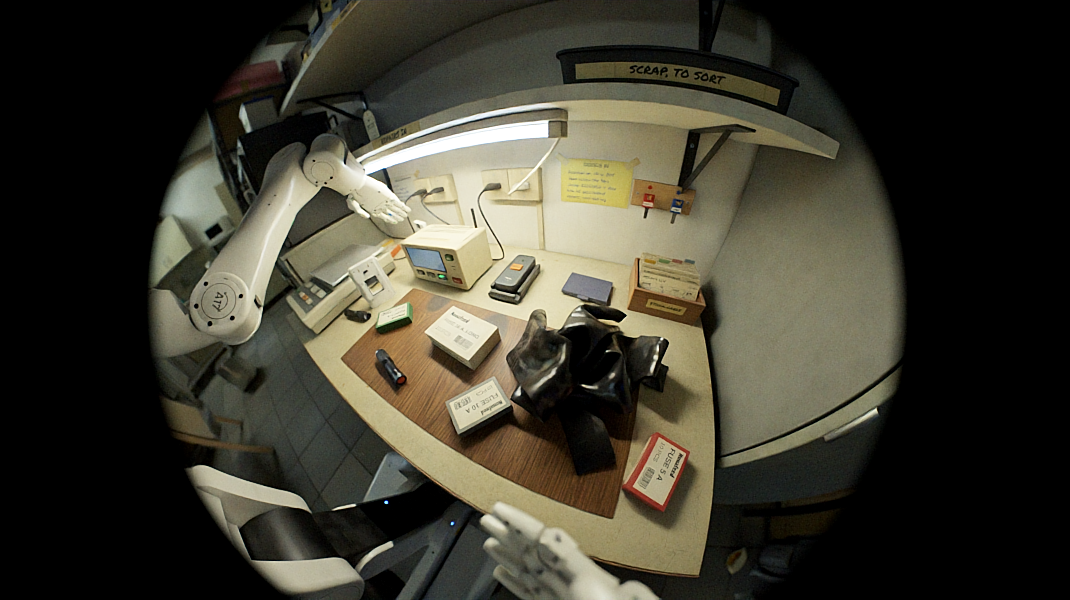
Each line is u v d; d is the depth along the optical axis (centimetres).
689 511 15.4
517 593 6.4
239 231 14.4
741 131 13.3
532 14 20.5
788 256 16.9
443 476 21.8
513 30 23.9
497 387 29.0
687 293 35.8
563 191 47.8
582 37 22.1
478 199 45.8
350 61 22.8
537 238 61.1
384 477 49.6
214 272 11.1
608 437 22.8
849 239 7.4
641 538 14.6
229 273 12.8
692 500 16.3
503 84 33.7
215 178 94.6
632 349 31.6
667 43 17.5
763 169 20.8
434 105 41.4
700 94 10.6
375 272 44.6
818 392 9.5
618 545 14.6
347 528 18.8
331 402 104.2
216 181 97.7
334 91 32.6
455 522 37.3
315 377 118.0
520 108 19.3
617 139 34.7
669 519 15.4
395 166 60.9
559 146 40.5
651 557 12.7
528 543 6.9
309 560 8.4
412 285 54.2
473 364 32.9
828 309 10.2
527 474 21.9
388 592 22.0
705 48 14.6
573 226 53.6
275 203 18.8
